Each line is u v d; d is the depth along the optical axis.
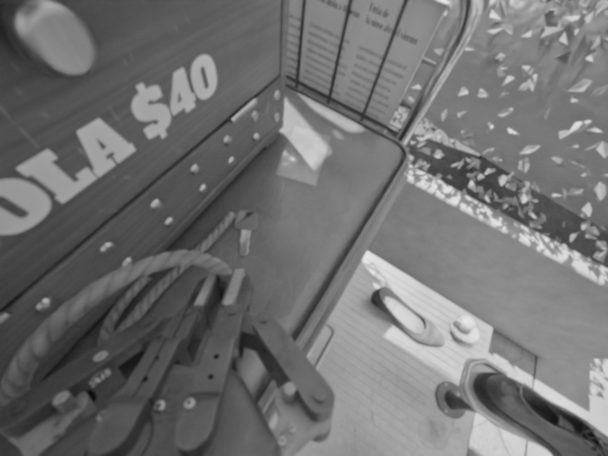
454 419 0.630
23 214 0.111
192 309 0.135
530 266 0.751
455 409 0.617
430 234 0.882
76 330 0.172
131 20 0.111
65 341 0.168
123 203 0.155
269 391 0.190
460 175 0.900
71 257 0.142
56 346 0.163
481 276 0.896
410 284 0.791
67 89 0.103
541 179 0.707
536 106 0.555
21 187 0.105
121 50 0.113
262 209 0.260
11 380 0.098
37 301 0.136
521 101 0.564
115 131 0.129
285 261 0.236
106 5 0.101
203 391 0.092
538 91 0.539
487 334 0.745
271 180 0.280
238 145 0.239
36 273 0.128
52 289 0.140
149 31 0.120
